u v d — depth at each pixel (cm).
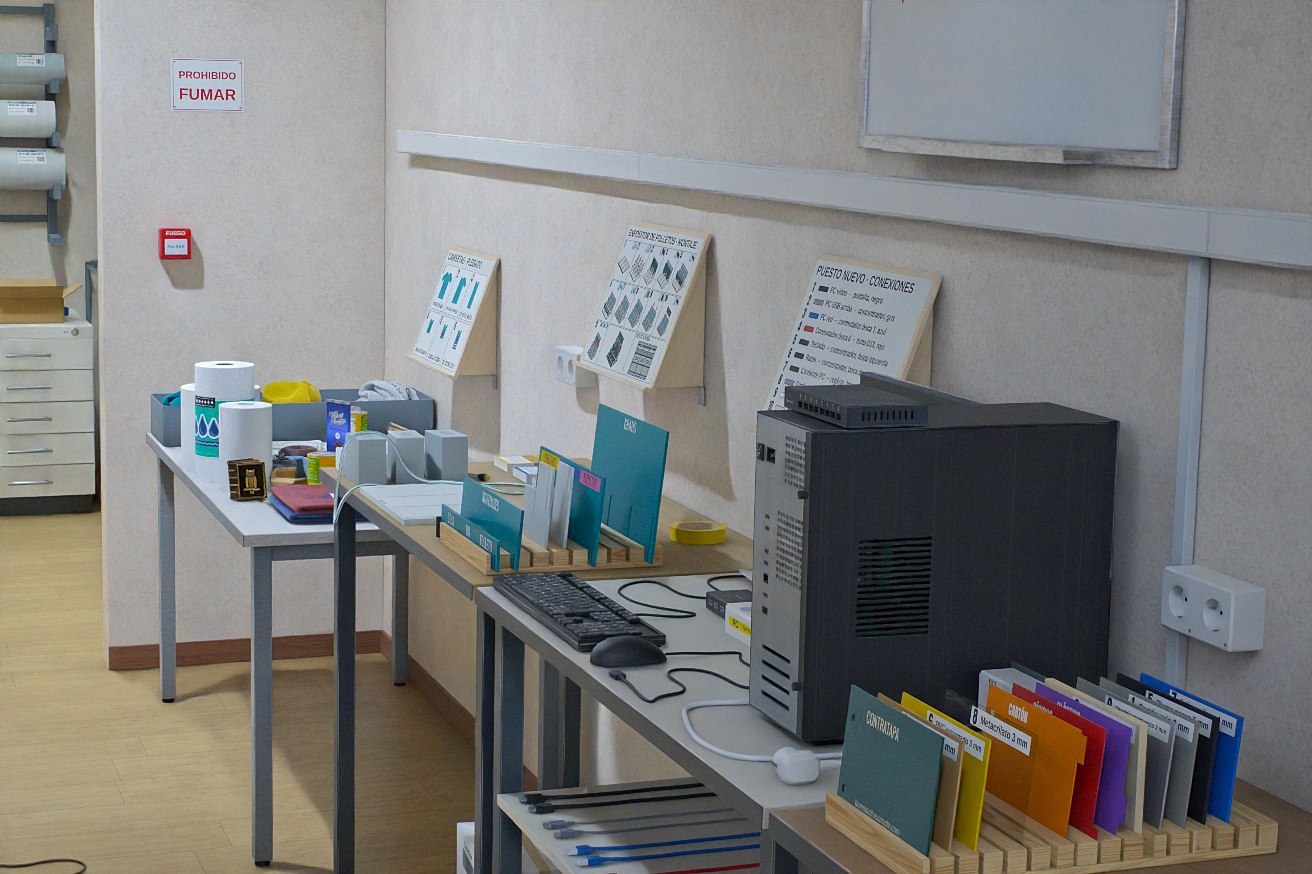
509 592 360.9
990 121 325.8
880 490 280.3
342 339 676.3
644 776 476.1
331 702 636.5
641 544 391.0
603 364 457.2
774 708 290.3
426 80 625.4
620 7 475.1
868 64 362.5
